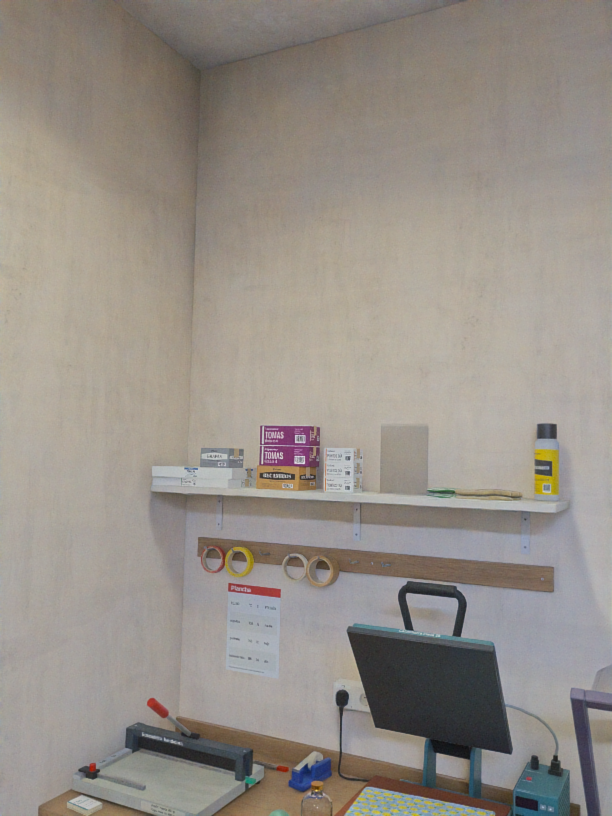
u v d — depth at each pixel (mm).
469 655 1801
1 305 2005
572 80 2203
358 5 2409
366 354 2443
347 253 2501
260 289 2648
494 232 2278
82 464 2268
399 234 2420
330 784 2283
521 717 2144
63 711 2190
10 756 2018
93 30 2327
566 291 2169
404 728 2055
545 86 2238
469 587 2237
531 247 2223
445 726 1980
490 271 2275
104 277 2361
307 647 2467
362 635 1920
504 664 2175
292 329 2577
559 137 2208
